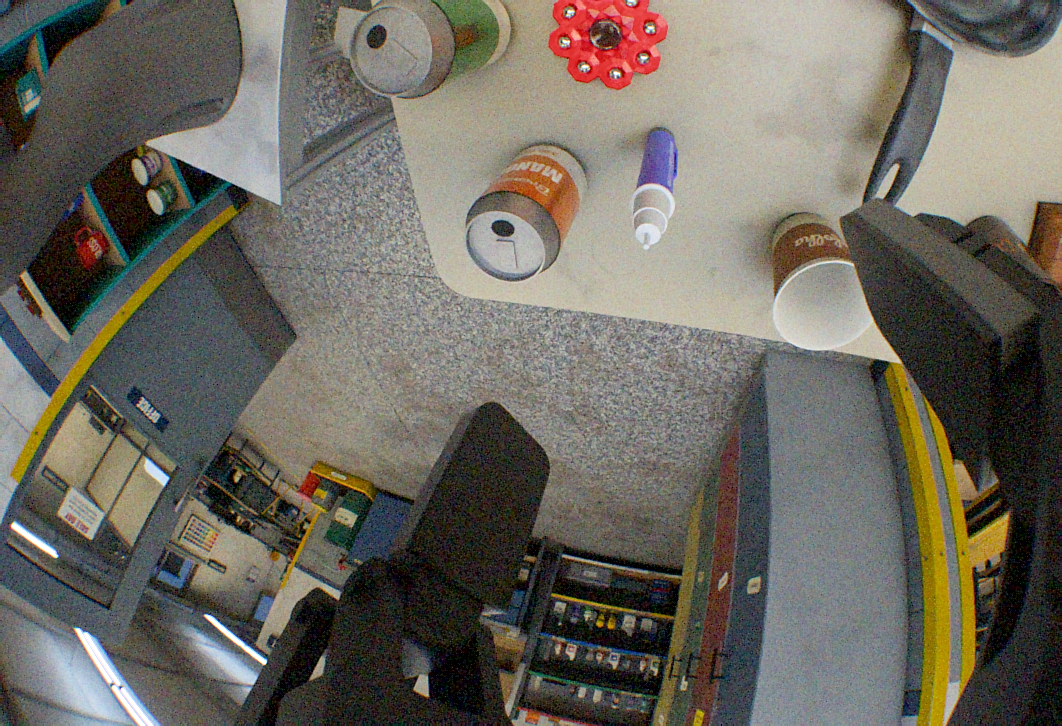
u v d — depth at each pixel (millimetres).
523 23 236
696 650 1209
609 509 2669
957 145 184
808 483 974
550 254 258
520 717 2797
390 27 163
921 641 564
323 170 534
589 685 2697
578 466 2302
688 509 2391
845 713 541
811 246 241
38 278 559
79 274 722
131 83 202
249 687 4095
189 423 1464
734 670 810
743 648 815
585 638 3304
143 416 1220
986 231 199
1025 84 111
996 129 154
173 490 1348
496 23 210
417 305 1646
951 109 168
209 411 1579
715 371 1470
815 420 1106
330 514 4276
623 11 207
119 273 748
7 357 467
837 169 246
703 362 1455
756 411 1266
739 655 821
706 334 1355
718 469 1686
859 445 1025
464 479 69
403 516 3672
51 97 124
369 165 1191
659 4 204
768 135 249
